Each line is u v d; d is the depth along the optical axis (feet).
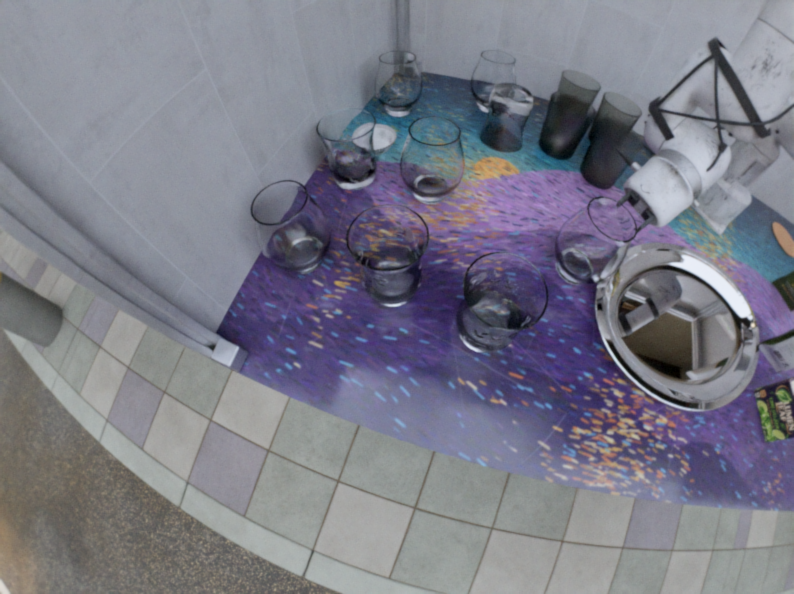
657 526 3.027
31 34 0.222
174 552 3.214
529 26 1.478
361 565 3.065
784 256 1.384
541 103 1.877
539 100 1.894
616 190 1.530
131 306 0.677
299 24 0.969
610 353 1.086
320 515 3.323
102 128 0.495
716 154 0.822
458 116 1.770
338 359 1.161
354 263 1.329
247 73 0.870
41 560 2.608
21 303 3.378
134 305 0.686
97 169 0.527
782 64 0.409
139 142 0.616
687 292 1.260
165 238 0.826
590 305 1.240
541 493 3.385
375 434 3.750
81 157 0.473
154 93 0.590
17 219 0.325
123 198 0.634
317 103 1.348
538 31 1.486
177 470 3.456
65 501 3.266
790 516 2.566
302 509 3.346
